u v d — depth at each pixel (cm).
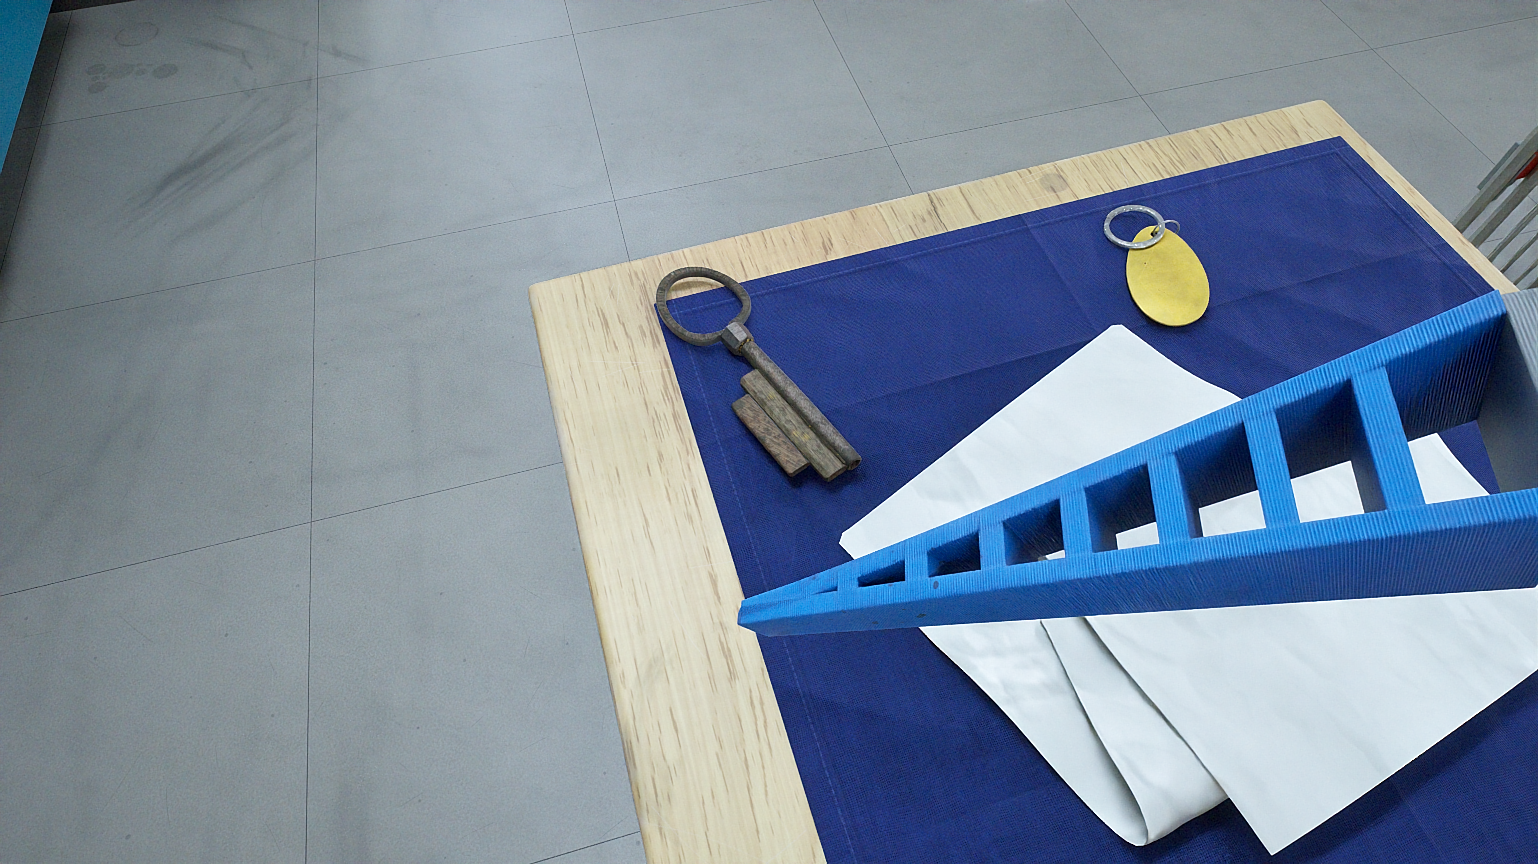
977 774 26.0
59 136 143.5
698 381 33.9
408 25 159.0
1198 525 11.8
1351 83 146.8
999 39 154.6
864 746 26.5
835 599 12.9
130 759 90.3
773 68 150.9
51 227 132.2
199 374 116.9
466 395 114.6
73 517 105.6
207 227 131.8
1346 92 145.6
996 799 25.7
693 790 25.9
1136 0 160.4
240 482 107.9
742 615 13.8
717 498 31.1
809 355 34.5
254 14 161.4
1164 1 160.1
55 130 144.3
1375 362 9.8
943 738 26.6
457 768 89.5
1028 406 32.9
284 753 90.5
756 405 32.3
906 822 25.3
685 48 154.3
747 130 142.3
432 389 115.1
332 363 117.7
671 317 34.8
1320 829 25.1
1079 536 11.1
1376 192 39.0
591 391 33.8
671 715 27.1
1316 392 10.0
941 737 26.6
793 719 27.0
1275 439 10.1
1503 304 9.2
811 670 27.8
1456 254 37.0
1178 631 26.5
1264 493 10.0
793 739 26.6
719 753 26.5
